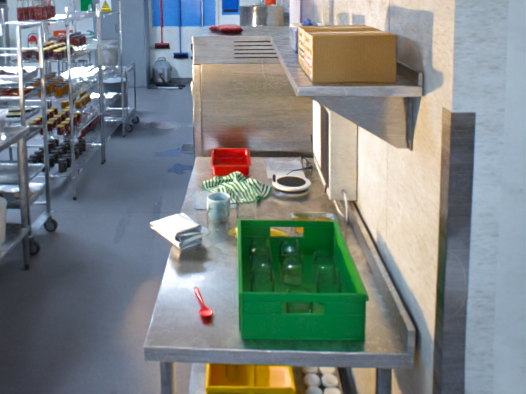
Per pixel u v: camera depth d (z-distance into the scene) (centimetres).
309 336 127.2
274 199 211.2
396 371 141.0
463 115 102.0
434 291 112.1
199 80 266.5
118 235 377.6
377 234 161.6
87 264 339.1
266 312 127.3
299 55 150.5
